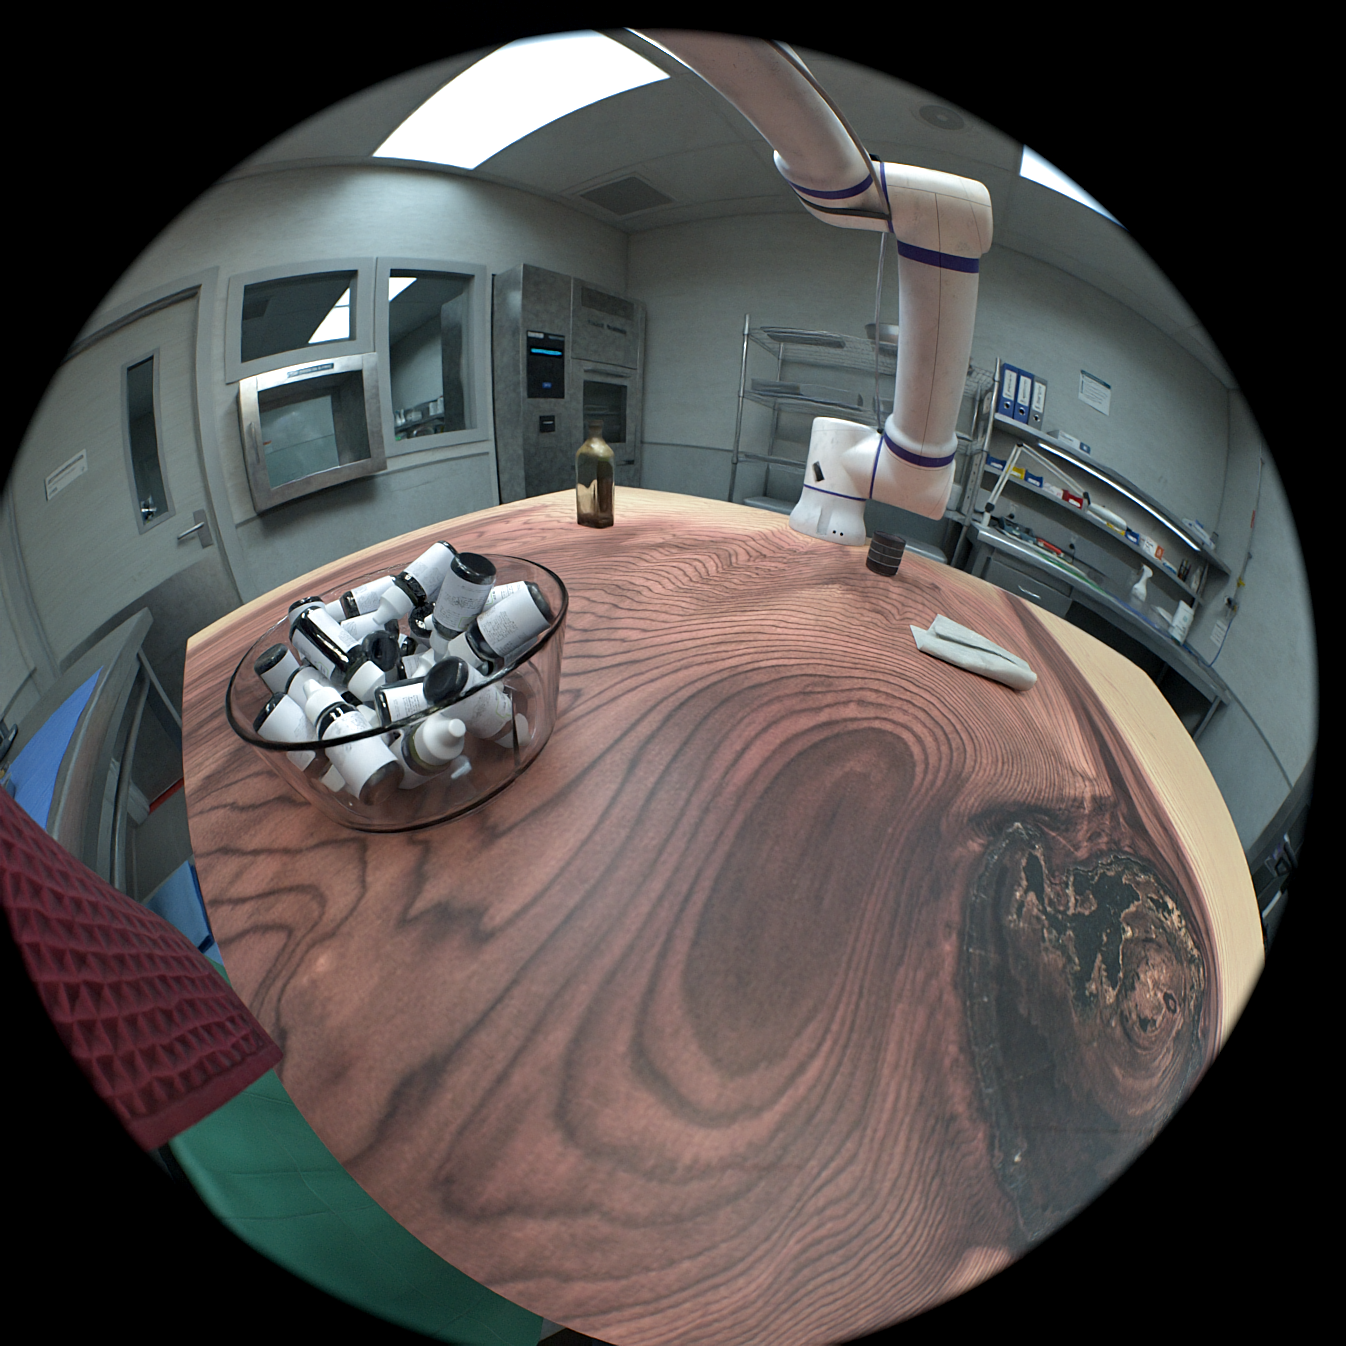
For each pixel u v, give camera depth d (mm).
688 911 184
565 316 1496
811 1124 94
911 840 213
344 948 144
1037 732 299
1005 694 353
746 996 148
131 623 328
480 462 1858
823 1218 51
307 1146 110
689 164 692
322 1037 103
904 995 137
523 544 660
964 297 233
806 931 173
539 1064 120
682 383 2166
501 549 639
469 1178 69
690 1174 80
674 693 327
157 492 1774
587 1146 91
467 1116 94
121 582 559
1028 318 702
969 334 292
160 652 825
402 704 200
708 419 2233
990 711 325
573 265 1479
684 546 665
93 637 478
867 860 204
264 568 1145
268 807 202
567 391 1810
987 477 1435
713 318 1769
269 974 117
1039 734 296
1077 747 278
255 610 484
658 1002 147
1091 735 295
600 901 187
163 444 503
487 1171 74
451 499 1827
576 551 623
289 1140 99
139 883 569
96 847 111
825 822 228
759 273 1424
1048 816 213
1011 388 926
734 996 148
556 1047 127
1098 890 149
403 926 162
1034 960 129
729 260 1439
